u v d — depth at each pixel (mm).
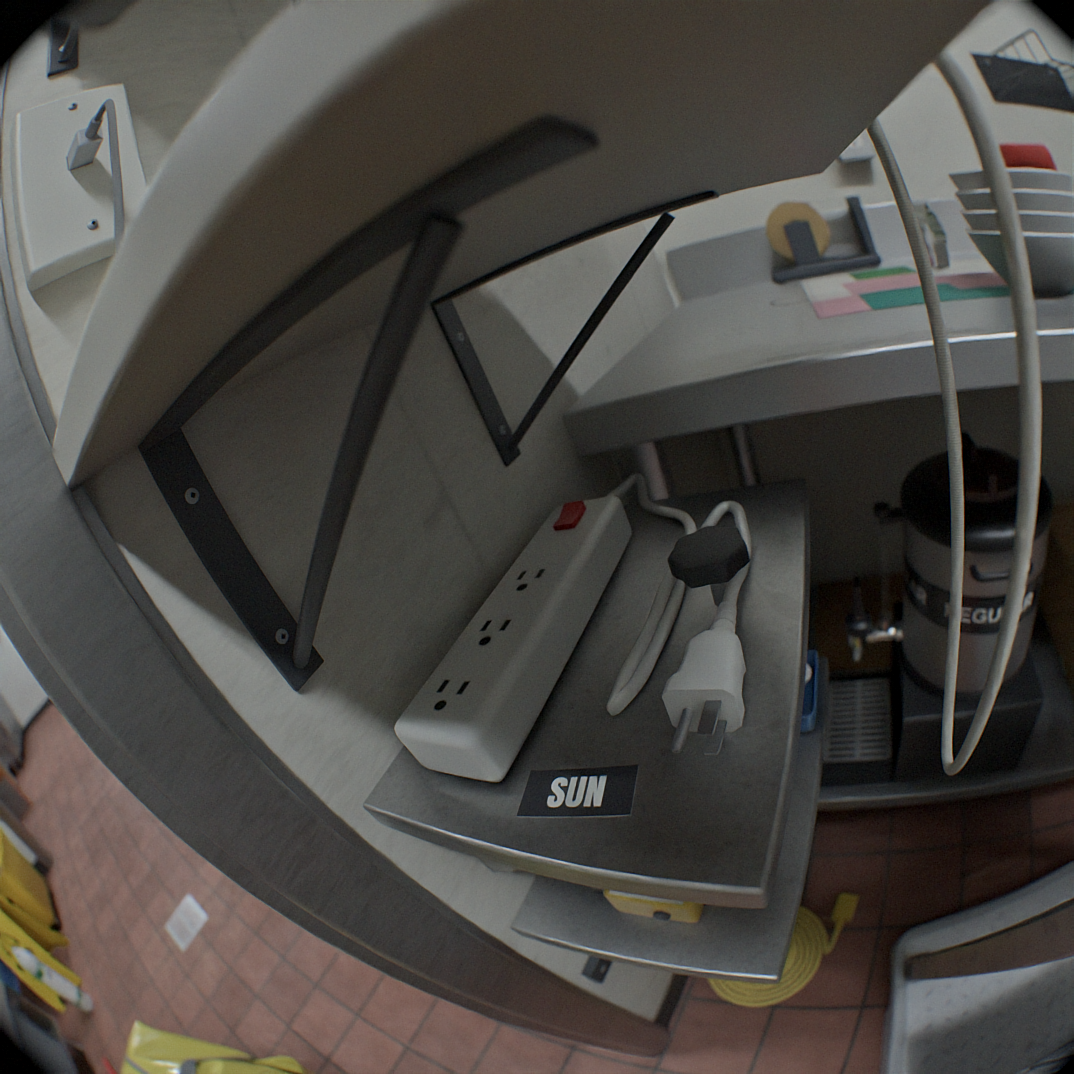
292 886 180
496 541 365
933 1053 239
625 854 168
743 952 238
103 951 851
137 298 56
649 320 728
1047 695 529
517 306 421
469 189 74
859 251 660
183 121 153
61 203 100
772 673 214
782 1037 464
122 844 1394
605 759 213
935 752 525
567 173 102
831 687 771
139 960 837
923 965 317
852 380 303
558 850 180
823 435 903
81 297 131
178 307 62
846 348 303
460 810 215
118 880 1195
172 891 1122
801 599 245
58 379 128
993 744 475
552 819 195
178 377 109
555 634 265
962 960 217
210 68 154
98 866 1284
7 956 456
